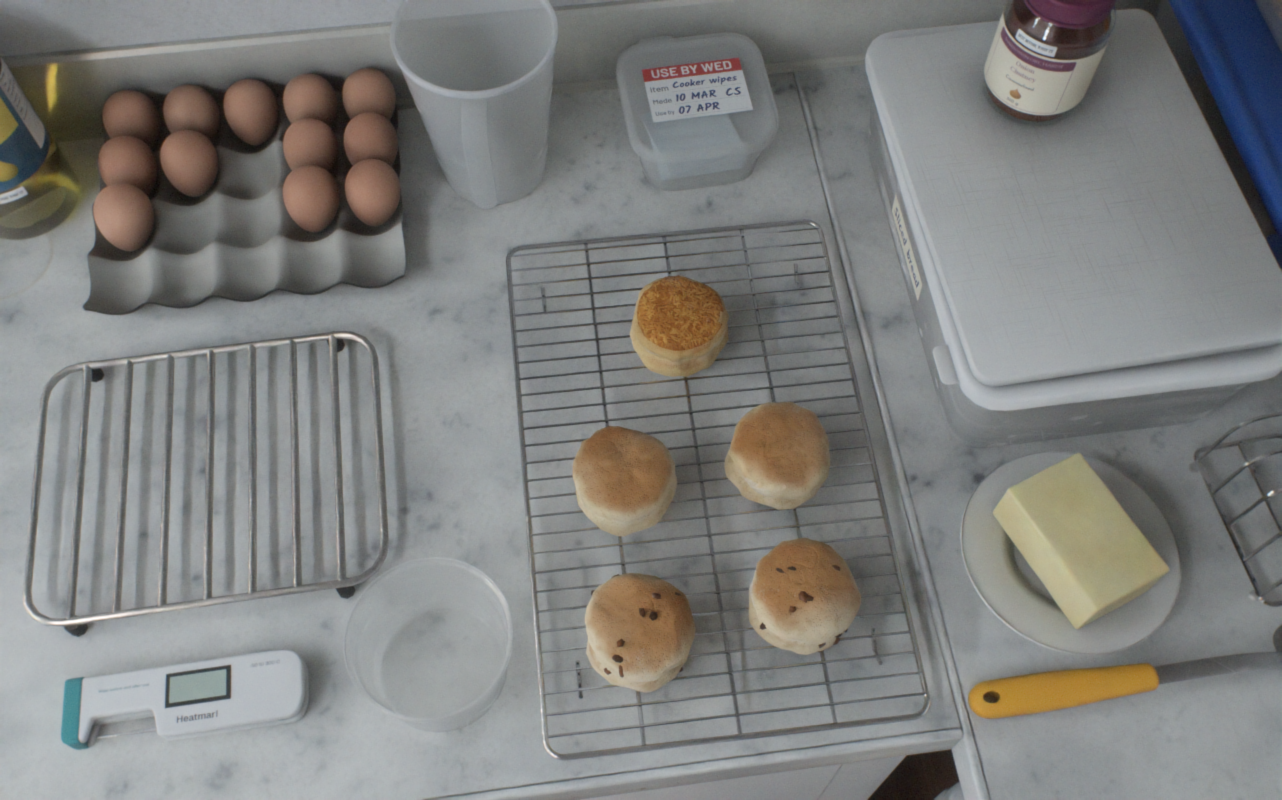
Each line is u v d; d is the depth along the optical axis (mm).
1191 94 912
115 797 779
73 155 1024
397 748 794
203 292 954
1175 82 917
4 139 897
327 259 964
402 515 872
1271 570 856
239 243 972
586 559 857
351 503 876
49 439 899
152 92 1004
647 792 926
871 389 922
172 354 912
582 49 1025
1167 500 880
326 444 898
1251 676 820
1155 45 934
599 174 1018
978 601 844
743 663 822
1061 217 857
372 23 980
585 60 1036
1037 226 853
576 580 849
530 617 836
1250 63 944
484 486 883
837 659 808
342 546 841
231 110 985
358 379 924
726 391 903
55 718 803
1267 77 937
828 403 917
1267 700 812
